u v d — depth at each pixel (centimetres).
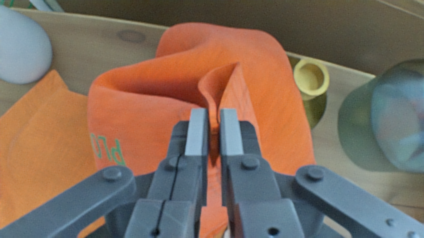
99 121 18.9
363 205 6.9
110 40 30.5
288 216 6.1
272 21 33.3
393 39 29.6
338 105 30.4
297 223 5.9
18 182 27.5
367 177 29.3
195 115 11.8
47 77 29.4
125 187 7.9
